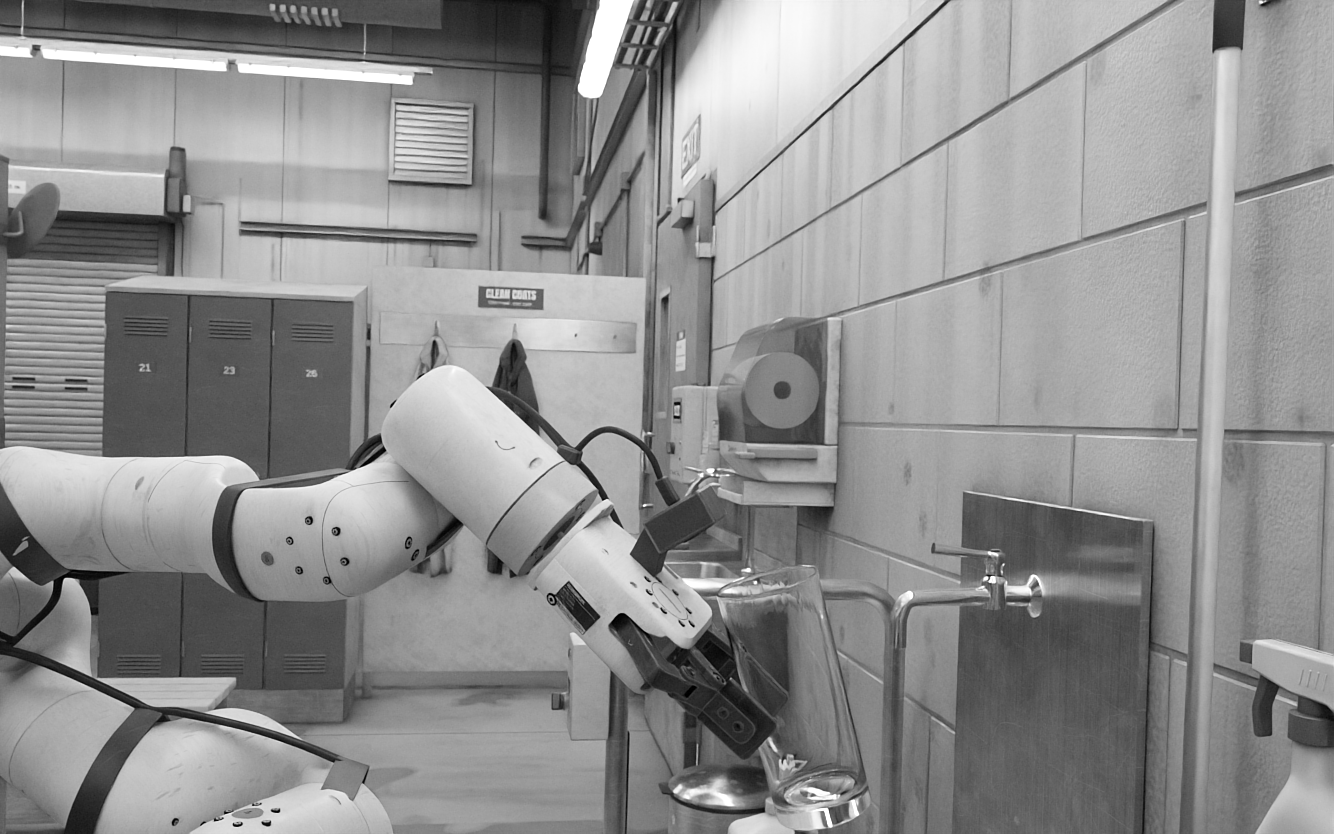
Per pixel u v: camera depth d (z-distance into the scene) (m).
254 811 0.792
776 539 2.959
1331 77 1.022
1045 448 1.535
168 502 0.806
